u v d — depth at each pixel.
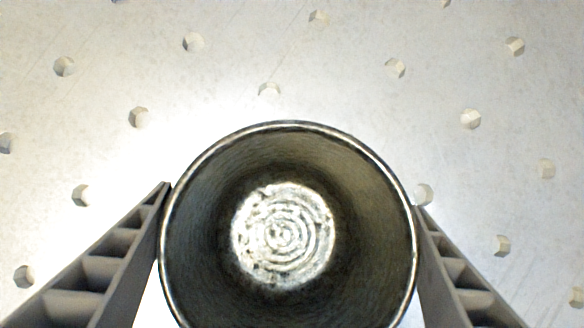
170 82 0.243
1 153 0.236
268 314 0.202
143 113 0.253
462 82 0.250
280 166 0.220
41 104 0.239
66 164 0.236
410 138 0.245
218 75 0.245
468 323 0.113
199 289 0.173
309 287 0.226
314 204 0.232
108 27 0.245
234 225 0.229
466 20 0.254
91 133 0.239
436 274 0.134
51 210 0.233
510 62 0.252
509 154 0.246
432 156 0.244
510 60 0.252
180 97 0.243
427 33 0.252
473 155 0.245
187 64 0.245
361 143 0.152
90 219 0.234
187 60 0.245
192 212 0.174
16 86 0.240
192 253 0.180
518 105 0.249
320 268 0.228
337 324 0.177
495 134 0.247
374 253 0.187
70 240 0.232
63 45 0.243
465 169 0.244
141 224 0.150
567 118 0.250
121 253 0.138
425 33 0.252
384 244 0.176
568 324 0.237
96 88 0.241
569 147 0.248
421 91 0.248
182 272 0.161
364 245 0.201
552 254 0.241
